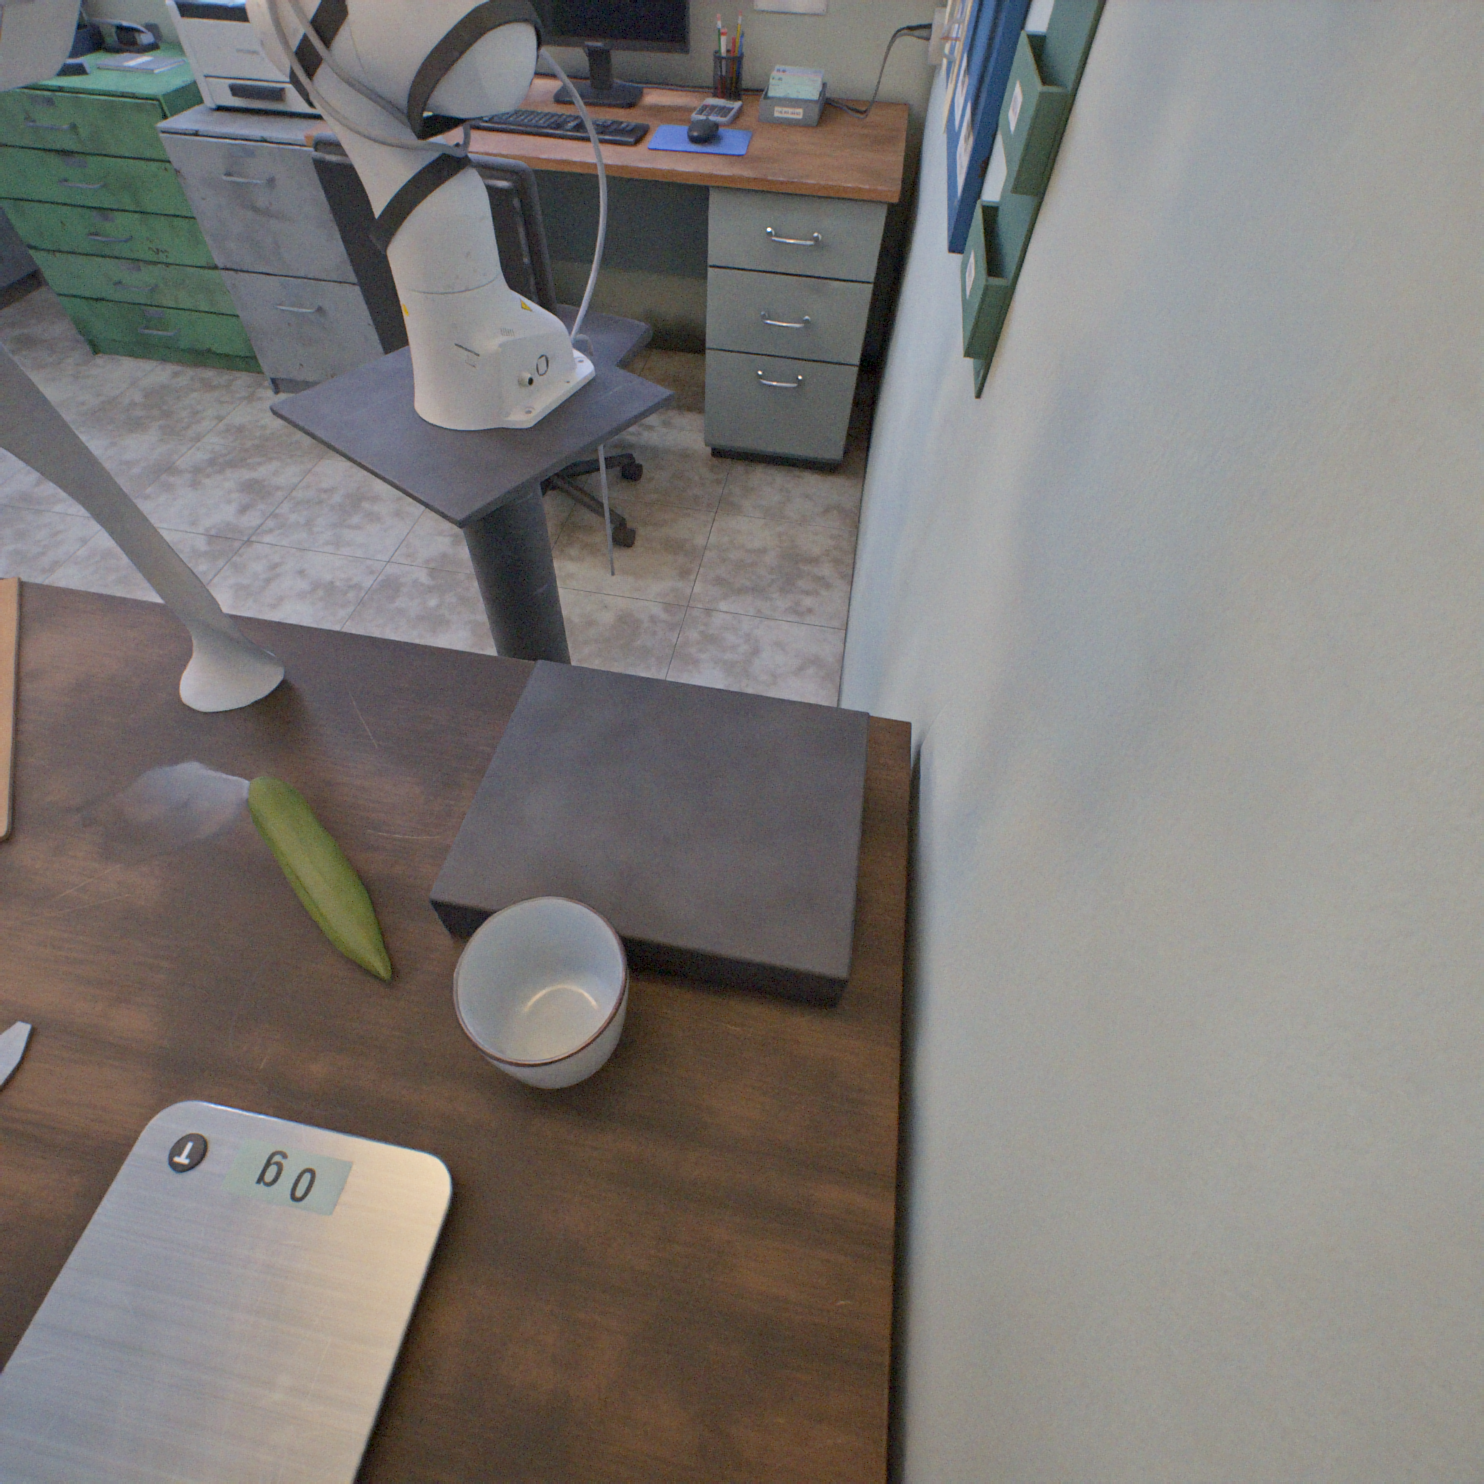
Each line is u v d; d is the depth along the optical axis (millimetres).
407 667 628
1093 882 249
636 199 2340
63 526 2052
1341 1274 129
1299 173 196
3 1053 434
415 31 604
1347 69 183
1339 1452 123
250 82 1940
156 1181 385
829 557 2051
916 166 2161
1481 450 128
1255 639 182
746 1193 404
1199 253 247
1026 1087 277
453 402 855
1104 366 320
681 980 473
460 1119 422
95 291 2413
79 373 2543
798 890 458
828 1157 415
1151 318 278
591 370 949
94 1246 368
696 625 1878
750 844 477
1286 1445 134
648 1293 377
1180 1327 168
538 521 1032
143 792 548
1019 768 345
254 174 1961
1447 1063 116
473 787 557
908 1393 357
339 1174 389
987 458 527
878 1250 390
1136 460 271
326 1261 367
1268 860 165
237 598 1897
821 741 528
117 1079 431
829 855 473
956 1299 313
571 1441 343
